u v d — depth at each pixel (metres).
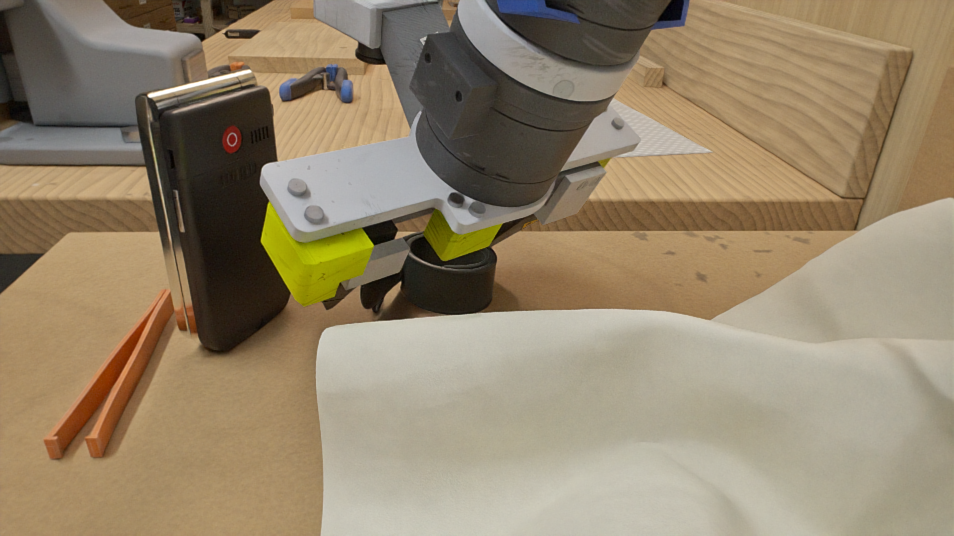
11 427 0.223
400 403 0.185
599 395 0.189
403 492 0.192
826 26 0.497
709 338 0.180
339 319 0.291
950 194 0.360
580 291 0.322
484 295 0.296
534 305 0.309
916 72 0.409
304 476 0.209
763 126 0.551
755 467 0.190
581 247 0.367
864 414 0.172
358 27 0.237
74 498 0.197
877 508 0.179
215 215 0.242
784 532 0.185
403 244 0.230
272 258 0.209
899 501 0.178
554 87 0.187
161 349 0.266
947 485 0.176
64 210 0.406
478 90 0.186
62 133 0.468
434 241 0.228
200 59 0.511
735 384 0.180
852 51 0.439
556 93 0.189
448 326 0.190
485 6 0.185
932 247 0.233
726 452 0.193
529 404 0.186
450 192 0.222
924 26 0.402
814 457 0.178
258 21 1.099
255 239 0.265
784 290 0.245
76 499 0.197
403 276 0.300
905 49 0.408
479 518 0.188
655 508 0.161
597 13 0.171
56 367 0.253
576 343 0.183
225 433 0.225
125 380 0.234
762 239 0.386
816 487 0.181
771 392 0.177
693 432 0.195
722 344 0.179
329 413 0.189
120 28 0.504
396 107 0.627
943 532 0.182
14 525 0.188
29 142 0.447
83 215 0.409
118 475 0.206
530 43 0.181
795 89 0.505
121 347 0.250
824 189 0.468
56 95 0.469
